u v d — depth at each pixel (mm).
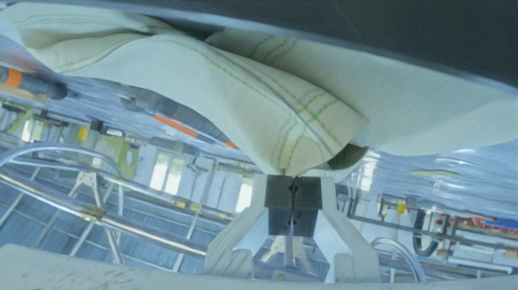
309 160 115
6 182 502
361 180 769
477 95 104
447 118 114
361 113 120
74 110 819
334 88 117
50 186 8084
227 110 117
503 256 5924
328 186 116
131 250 7221
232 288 79
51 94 358
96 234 7387
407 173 434
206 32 135
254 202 111
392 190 867
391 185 704
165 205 8045
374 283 81
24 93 456
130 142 3360
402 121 117
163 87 207
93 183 1018
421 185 548
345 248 98
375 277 88
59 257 85
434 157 278
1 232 6895
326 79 116
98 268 83
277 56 119
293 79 113
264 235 117
